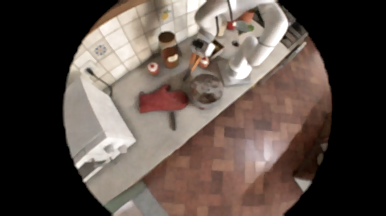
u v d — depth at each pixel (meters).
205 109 0.733
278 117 1.718
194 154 1.496
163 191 1.343
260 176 1.458
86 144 0.381
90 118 0.409
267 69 0.859
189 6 0.666
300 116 1.751
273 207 1.337
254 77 0.827
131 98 0.724
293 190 1.408
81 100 0.427
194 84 0.678
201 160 1.480
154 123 0.688
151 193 1.326
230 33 0.946
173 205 1.303
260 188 1.411
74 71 0.485
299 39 1.084
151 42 0.710
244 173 1.461
